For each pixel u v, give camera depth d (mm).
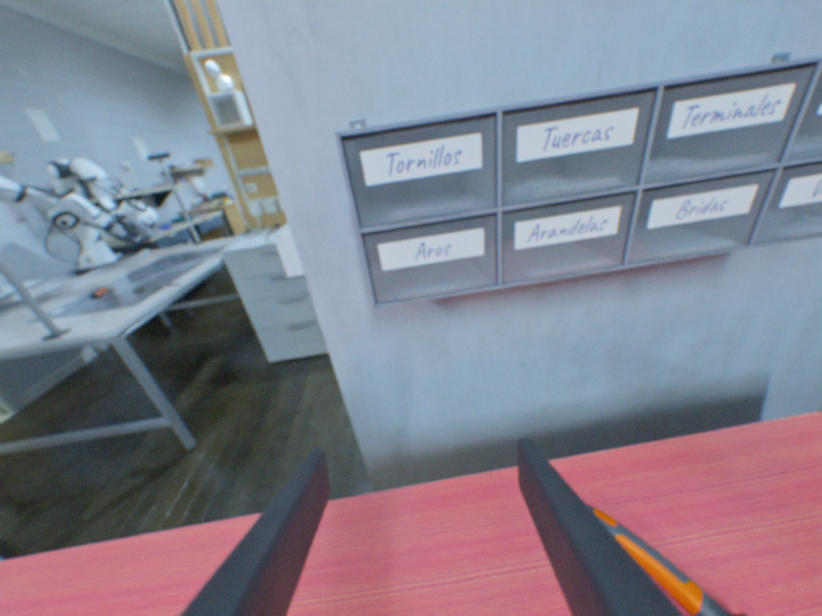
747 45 375
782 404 690
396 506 350
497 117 261
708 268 515
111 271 2061
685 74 384
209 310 3082
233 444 1511
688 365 613
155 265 2027
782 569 260
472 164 277
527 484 87
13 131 2235
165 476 1401
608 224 312
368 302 497
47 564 347
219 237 4006
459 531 319
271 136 382
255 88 359
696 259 505
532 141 272
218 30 1630
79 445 1654
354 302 495
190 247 2417
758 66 257
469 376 584
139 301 1424
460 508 338
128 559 340
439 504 345
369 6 333
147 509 1270
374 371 562
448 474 716
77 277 2044
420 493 359
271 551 64
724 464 340
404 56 355
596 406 648
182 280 1637
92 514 1284
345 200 423
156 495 1321
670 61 377
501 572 284
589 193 296
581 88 383
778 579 255
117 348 1218
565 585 65
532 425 660
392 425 629
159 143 3683
